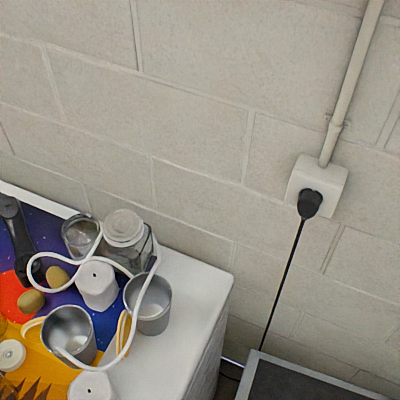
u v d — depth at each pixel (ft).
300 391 4.003
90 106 3.034
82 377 2.539
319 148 2.463
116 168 3.465
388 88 2.032
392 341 3.648
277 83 2.268
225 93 2.458
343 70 2.061
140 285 2.807
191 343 2.887
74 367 2.731
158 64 2.504
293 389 4.013
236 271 3.871
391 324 3.473
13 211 3.269
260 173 2.814
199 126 2.739
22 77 3.112
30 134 3.621
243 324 4.635
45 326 2.578
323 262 3.246
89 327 2.720
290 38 2.055
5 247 3.272
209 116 2.641
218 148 2.814
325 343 4.173
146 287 2.633
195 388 3.215
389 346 3.744
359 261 3.051
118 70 2.678
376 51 1.928
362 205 2.646
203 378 3.487
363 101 2.136
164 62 2.475
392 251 2.835
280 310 4.059
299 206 2.520
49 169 3.935
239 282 3.994
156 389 2.731
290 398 3.971
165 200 3.502
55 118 3.314
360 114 2.197
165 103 2.714
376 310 3.416
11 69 3.096
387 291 3.170
